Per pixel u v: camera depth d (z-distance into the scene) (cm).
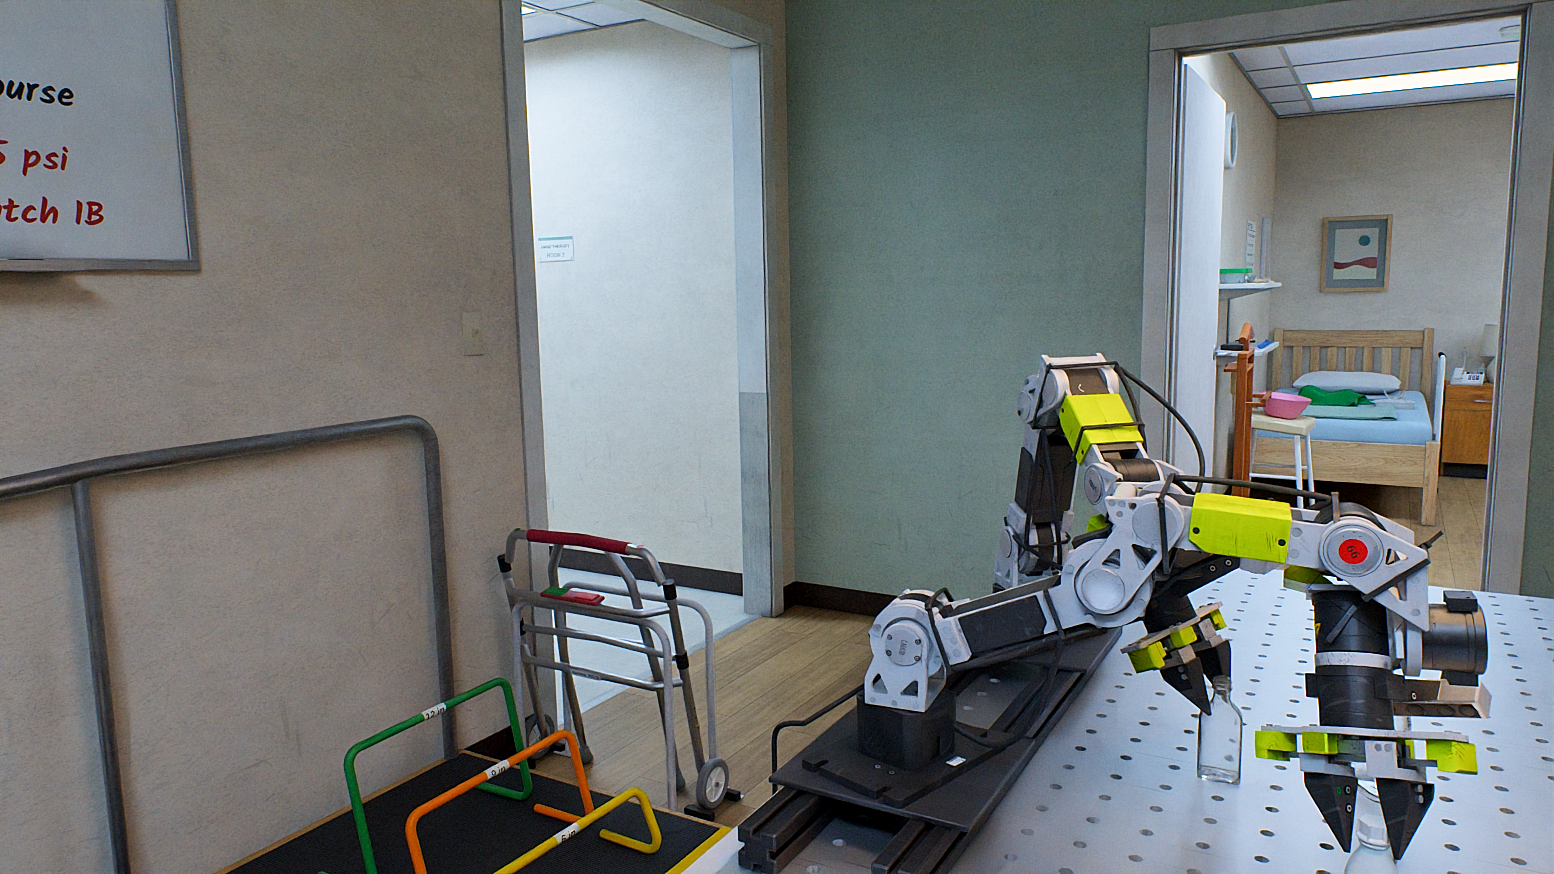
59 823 192.9
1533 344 294.0
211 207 211.6
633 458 466.6
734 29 369.3
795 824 95.3
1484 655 81.3
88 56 189.4
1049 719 121.3
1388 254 709.3
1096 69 345.7
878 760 103.0
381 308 248.3
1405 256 706.8
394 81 248.3
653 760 290.9
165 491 206.5
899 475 400.9
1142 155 341.8
